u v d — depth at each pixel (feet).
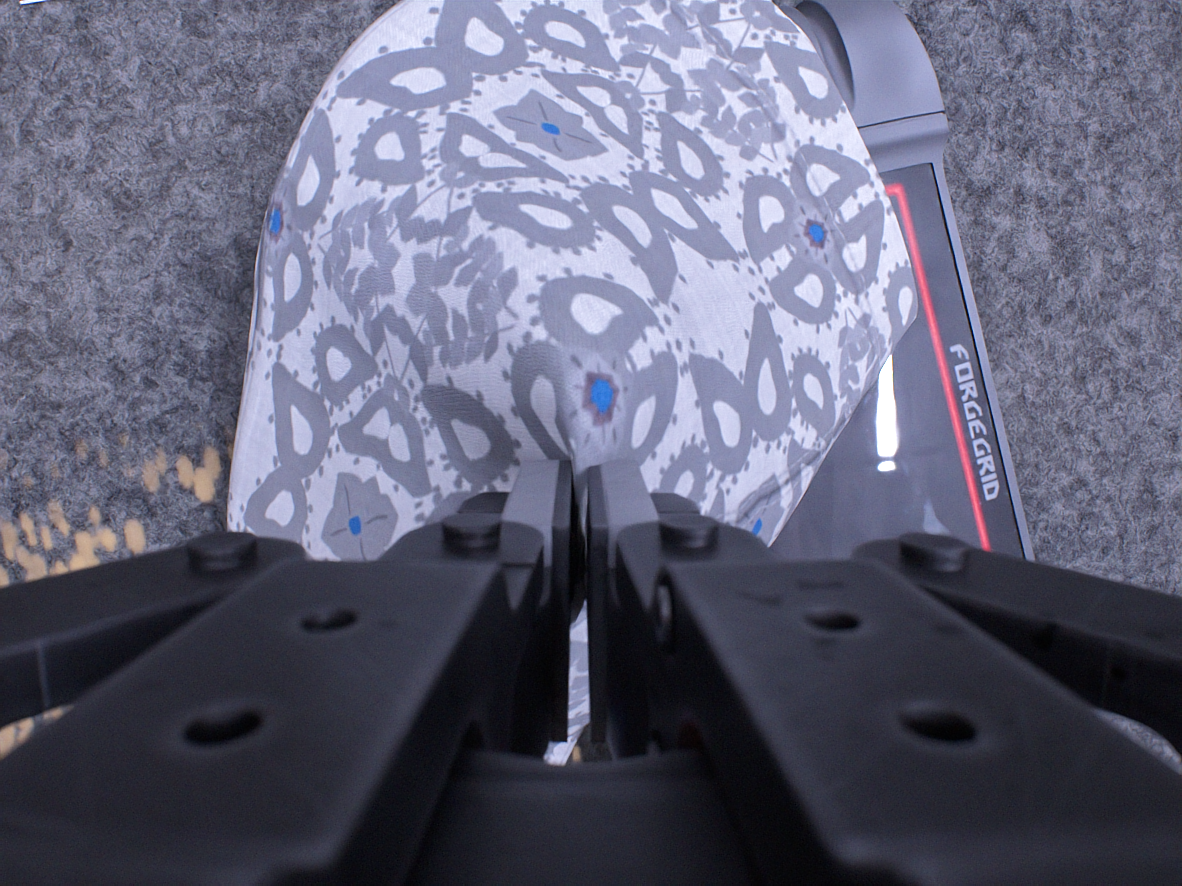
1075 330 0.784
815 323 0.563
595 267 0.392
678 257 0.462
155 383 0.678
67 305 0.662
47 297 0.660
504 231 0.397
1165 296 0.794
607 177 0.473
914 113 0.611
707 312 0.458
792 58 0.586
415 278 0.418
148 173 0.661
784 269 0.551
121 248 0.664
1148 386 0.801
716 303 0.472
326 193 0.489
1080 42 0.756
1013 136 0.756
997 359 0.776
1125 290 0.787
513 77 0.518
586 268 0.388
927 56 0.608
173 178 0.664
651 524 0.226
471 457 0.405
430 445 0.427
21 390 0.664
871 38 0.602
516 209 0.410
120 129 0.655
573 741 0.728
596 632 0.242
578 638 0.428
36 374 0.664
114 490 0.682
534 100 0.510
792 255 0.560
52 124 0.648
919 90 0.610
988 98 0.750
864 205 0.601
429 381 0.418
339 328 0.481
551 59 0.539
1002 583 0.177
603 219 0.431
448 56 0.515
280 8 0.662
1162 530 0.819
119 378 0.673
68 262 0.659
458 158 0.448
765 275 0.535
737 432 0.479
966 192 0.756
